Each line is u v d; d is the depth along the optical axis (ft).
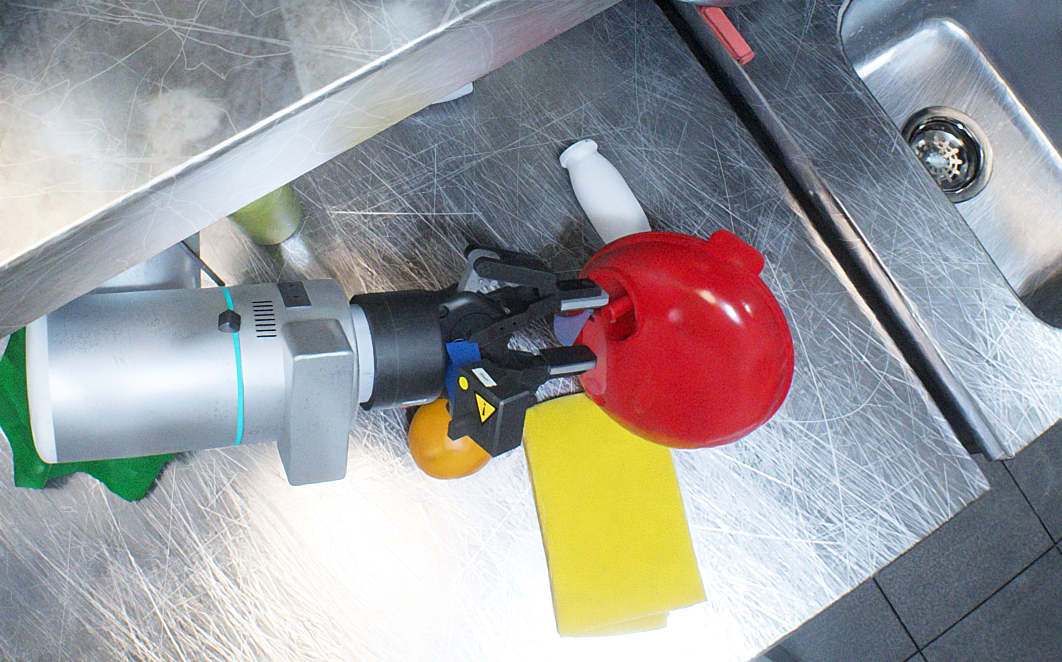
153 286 2.141
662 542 2.644
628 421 2.463
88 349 1.837
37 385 1.786
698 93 3.175
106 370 1.831
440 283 2.977
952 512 2.697
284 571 2.689
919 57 3.751
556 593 2.602
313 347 1.894
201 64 0.678
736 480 2.754
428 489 2.766
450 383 2.117
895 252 2.829
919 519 2.694
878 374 2.848
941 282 2.793
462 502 2.751
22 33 0.690
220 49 0.682
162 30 0.688
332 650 2.610
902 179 2.906
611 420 2.748
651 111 3.157
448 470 2.601
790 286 2.949
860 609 5.083
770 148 3.134
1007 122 3.649
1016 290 3.420
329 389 1.911
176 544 2.716
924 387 2.831
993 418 2.649
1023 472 5.308
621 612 2.581
